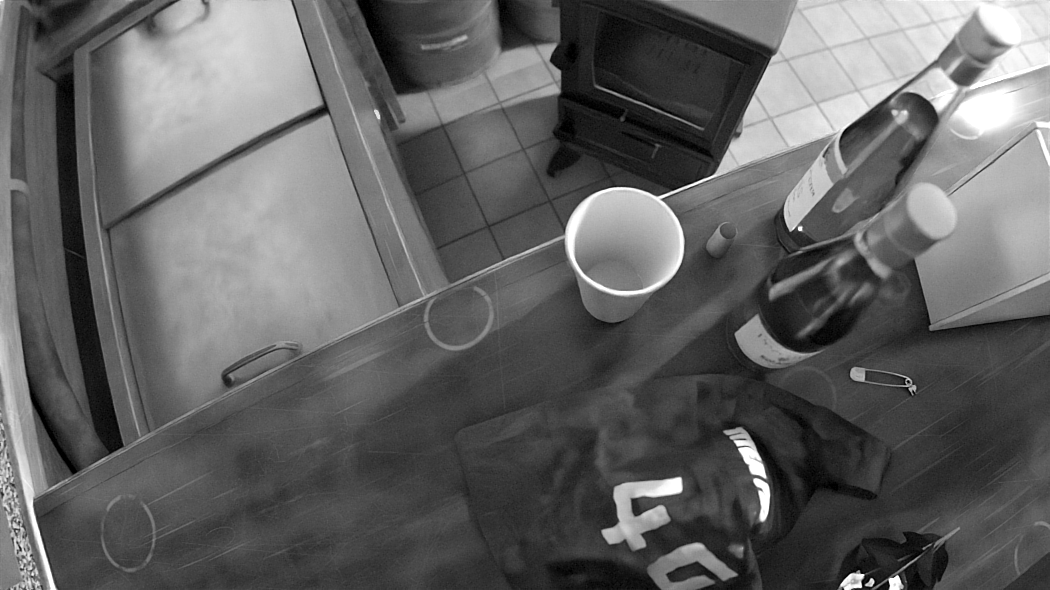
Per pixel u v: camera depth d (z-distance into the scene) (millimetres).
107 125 841
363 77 1451
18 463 522
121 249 816
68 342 797
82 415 707
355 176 811
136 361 783
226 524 522
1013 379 556
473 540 524
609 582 486
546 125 1749
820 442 512
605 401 543
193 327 794
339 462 535
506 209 1698
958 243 493
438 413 544
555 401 543
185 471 530
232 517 523
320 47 855
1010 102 622
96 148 832
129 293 802
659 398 531
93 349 863
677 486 460
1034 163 373
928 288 556
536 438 533
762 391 541
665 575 459
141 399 778
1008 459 541
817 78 1803
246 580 513
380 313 800
